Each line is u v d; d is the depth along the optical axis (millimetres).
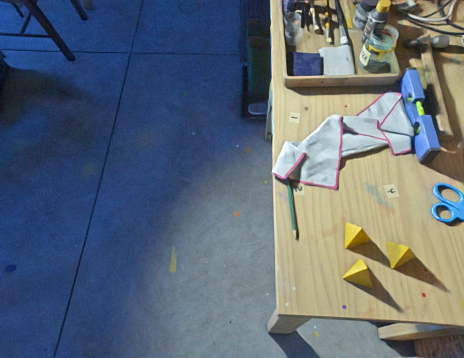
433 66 864
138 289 1532
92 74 2146
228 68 2139
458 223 697
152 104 2023
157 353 1412
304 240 689
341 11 997
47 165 1848
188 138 1903
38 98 2067
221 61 2169
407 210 713
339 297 638
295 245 685
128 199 1739
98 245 1632
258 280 1531
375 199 727
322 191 739
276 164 760
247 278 1537
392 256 661
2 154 1888
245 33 2264
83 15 2344
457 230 691
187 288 1526
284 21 987
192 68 2148
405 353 1388
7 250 1637
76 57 2217
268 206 1696
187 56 2197
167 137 1910
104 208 1720
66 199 1750
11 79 2142
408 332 1166
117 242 1635
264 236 1624
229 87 2068
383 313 624
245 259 1576
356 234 655
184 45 2243
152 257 1596
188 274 1554
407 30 957
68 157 1867
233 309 1479
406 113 811
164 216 1689
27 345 1448
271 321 1232
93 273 1572
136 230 1660
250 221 1662
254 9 2374
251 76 1866
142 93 2065
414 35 947
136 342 1434
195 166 1817
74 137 1928
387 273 656
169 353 1411
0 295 1544
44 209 1728
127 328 1460
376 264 664
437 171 753
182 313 1479
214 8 2401
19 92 2092
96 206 1727
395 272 656
